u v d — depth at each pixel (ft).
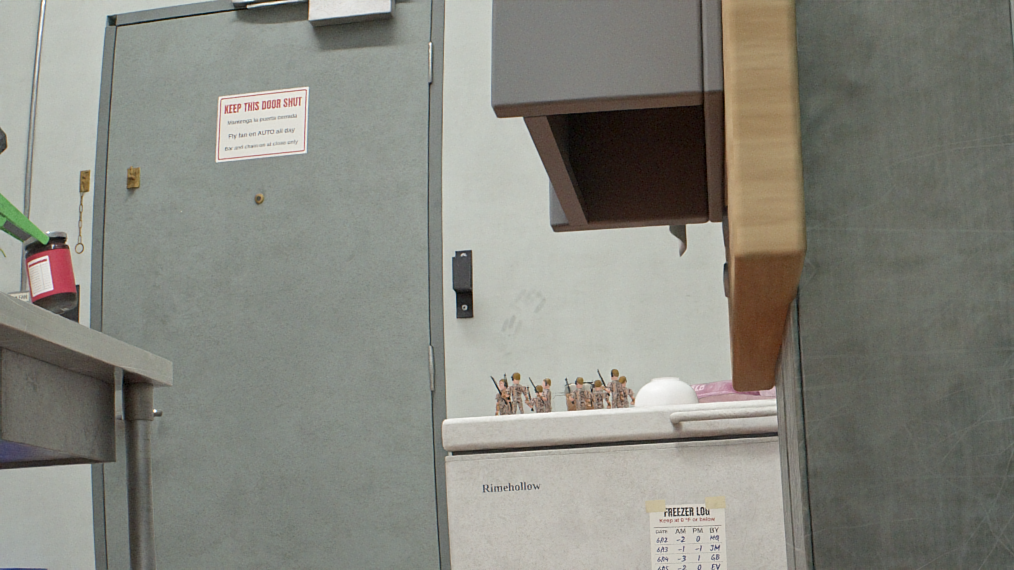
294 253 12.256
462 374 12.397
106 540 11.808
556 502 10.201
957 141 1.007
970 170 1.006
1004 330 1.000
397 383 12.305
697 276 12.760
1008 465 0.993
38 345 5.433
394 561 12.174
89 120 12.044
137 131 12.111
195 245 12.122
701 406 10.390
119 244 12.009
